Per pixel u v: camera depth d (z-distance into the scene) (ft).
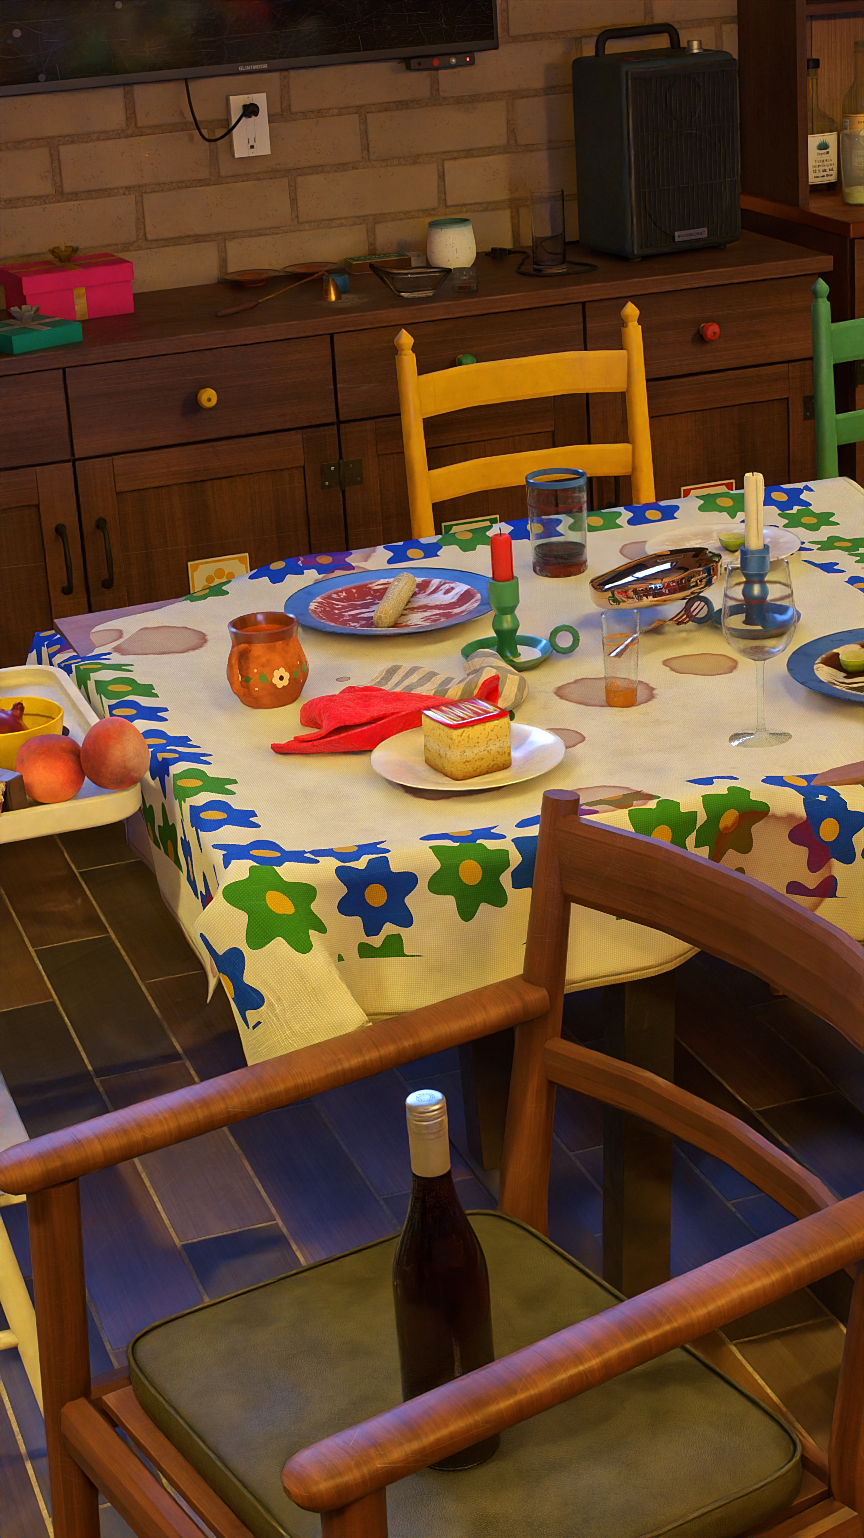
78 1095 11.874
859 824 8.218
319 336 14.672
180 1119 7.130
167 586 14.873
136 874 14.334
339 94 15.795
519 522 11.074
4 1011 12.768
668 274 15.236
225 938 7.645
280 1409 6.834
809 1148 11.012
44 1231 7.036
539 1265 7.458
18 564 14.529
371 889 7.744
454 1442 5.697
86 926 13.697
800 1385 9.377
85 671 9.593
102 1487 7.077
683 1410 6.723
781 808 8.107
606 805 8.004
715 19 16.476
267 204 15.865
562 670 9.450
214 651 9.906
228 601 10.487
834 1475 6.615
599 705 9.064
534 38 16.110
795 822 8.148
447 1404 5.749
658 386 15.495
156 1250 10.542
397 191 16.120
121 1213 10.841
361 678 9.501
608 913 7.507
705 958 12.868
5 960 13.345
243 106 15.497
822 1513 6.597
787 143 16.147
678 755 8.515
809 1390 9.344
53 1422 7.277
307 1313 7.261
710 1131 7.239
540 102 16.247
